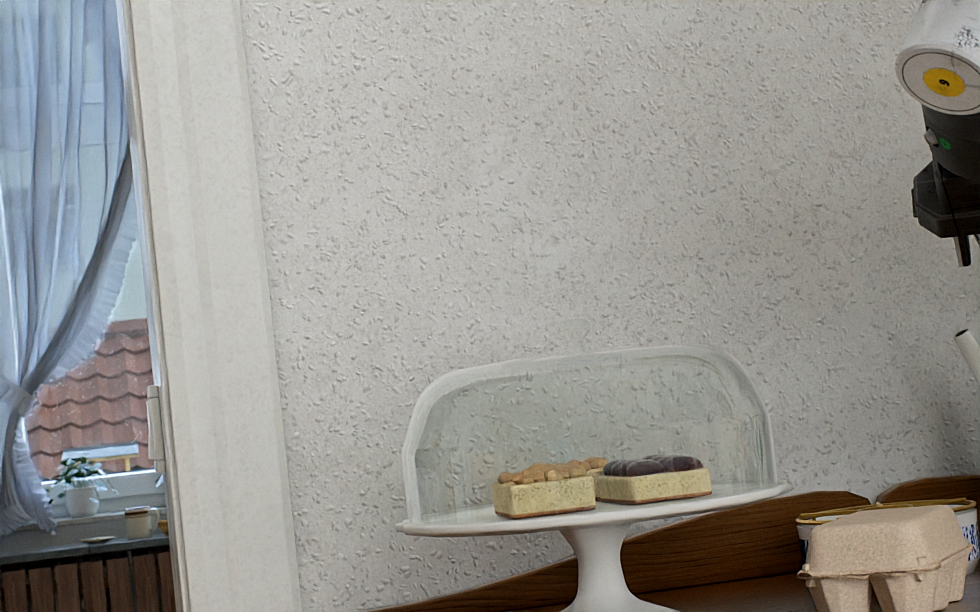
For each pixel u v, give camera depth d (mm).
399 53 1682
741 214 1737
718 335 1724
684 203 1727
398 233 1671
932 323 1768
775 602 1494
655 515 1309
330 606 1636
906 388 1758
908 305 1764
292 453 1639
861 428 1746
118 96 6099
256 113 1653
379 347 1660
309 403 1645
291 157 1656
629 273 1711
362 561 1644
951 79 1155
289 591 1614
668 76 1732
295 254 1651
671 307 1717
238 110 1634
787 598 1512
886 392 1754
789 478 1729
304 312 1649
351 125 1669
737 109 1743
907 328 1762
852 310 1753
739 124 1743
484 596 1634
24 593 5745
